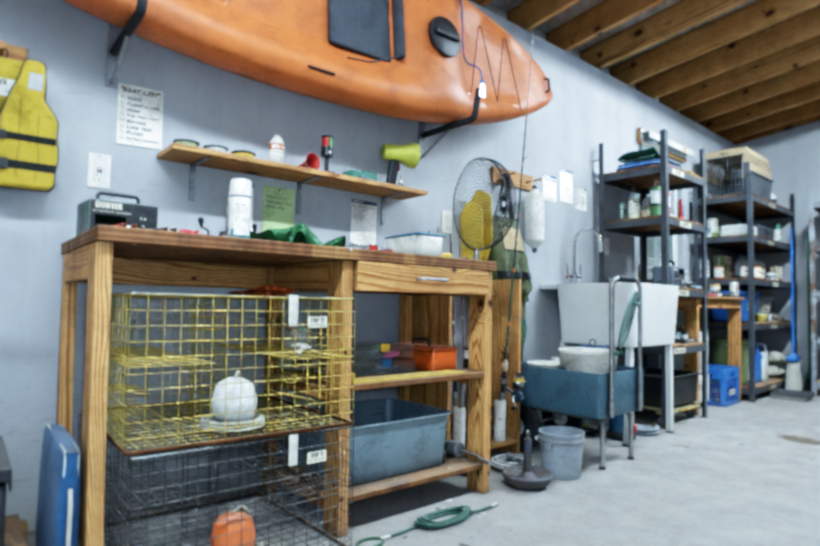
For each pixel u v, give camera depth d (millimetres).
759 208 4921
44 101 1618
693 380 3584
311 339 2139
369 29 2246
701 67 4058
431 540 1685
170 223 1953
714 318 4563
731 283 4286
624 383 2539
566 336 3173
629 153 3613
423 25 2394
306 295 2299
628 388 2561
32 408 1664
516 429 2691
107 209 1599
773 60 4036
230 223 1624
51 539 1261
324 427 1535
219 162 1964
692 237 4747
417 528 1776
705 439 3020
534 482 2119
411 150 2500
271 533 1710
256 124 2176
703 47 3661
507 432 2733
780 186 5203
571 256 3543
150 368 1894
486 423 2132
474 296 2195
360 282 1749
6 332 1628
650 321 2986
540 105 2903
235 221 1619
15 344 1642
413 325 2587
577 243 3592
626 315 2440
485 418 2129
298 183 2280
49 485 1320
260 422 1495
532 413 2675
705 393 3627
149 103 1912
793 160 5125
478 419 2146
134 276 1829
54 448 1331
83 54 1782
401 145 2511
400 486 1850
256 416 1544
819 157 4960
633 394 2590
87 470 1259
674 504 2009
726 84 4294
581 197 3635
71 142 1755
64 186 1740
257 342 2153
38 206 1692
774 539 1688
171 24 1698
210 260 1880
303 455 1817
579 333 3107
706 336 3658
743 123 5291
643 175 3637
